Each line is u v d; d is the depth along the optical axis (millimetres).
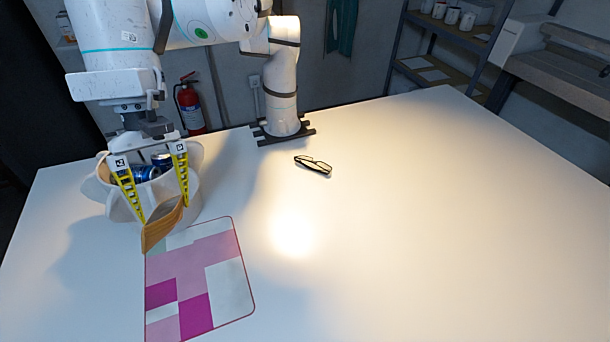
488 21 1953
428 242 844
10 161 1263
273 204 940
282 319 686
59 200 940
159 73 418
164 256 798
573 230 882
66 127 1723
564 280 766
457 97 1461
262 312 697
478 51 1691
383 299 723
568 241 854
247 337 657
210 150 1133
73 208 917
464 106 1398
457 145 1177
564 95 1270
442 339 660
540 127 1847
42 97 1552
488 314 701
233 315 688
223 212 914
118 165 439
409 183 1017
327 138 1199
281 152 1130
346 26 2124
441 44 2407
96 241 832
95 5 361
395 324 681
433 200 962
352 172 1054
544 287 751
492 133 1241
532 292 741
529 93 1858
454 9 1881
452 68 2332
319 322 682
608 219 915
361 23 2268
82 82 376
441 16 2019
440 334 667
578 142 1675
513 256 815
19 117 1347
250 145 1159
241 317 685
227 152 1125
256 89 2288
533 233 872
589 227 891
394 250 824
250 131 1227
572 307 715
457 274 774
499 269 786
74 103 1875
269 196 965
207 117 2308
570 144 1715
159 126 405
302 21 2086
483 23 1952
